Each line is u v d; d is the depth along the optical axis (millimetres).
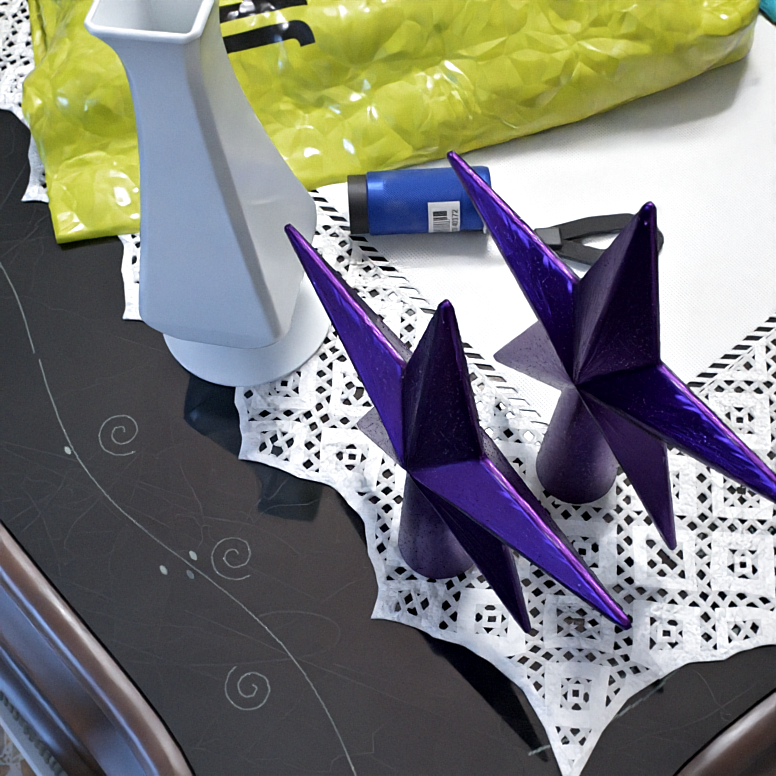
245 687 485
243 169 443
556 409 473
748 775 477
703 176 595
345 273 575
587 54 578
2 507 525
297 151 599
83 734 502
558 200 591
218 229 451
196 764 470
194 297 486
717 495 514
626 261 366
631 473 454
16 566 510
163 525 519
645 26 573
